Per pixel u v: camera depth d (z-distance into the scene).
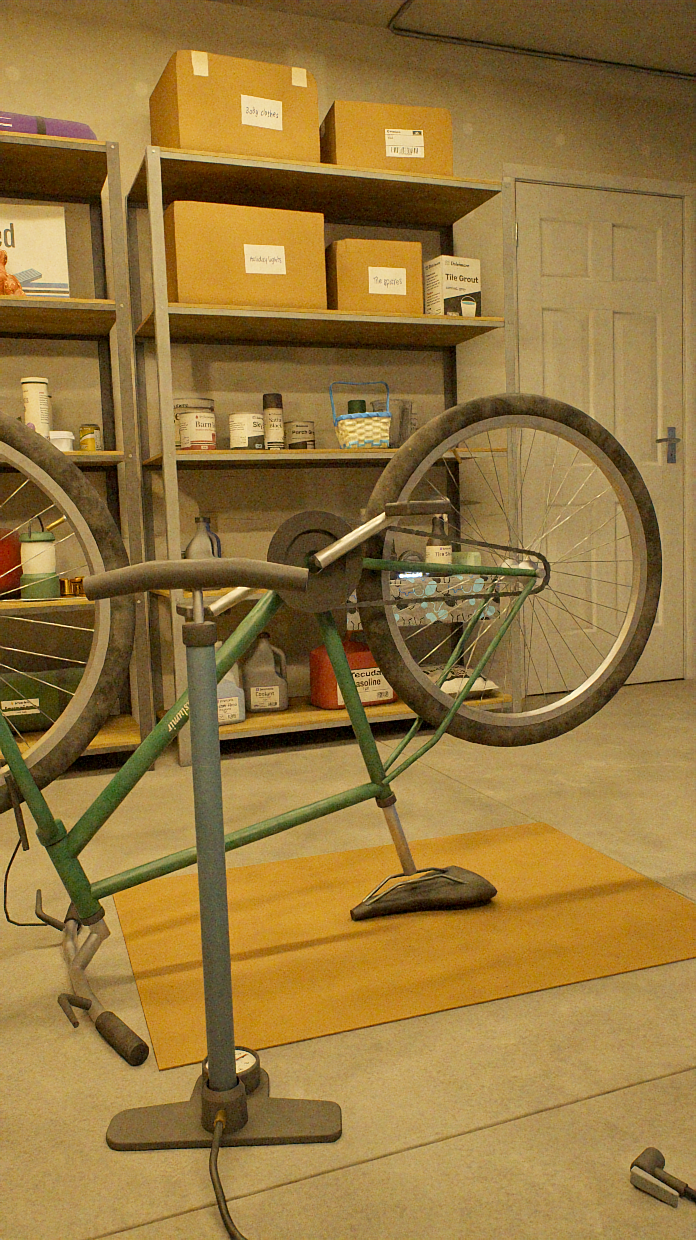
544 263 3.801
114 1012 1.453
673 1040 1.318
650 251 3.963
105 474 3.263
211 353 3.357
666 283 3.996
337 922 1.744
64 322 2.996
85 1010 1.463
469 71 3.616
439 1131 1.140
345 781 2.722
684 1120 1.144
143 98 3.213
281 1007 1.442
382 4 3.325
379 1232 0.981
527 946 1.617
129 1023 1.419
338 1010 1.426
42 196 3.113
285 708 3.285
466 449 3.217
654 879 1.907
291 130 2.983
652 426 4.033
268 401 3.167
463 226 3.655
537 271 3.781
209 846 1.109
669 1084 1.217
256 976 1.545
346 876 1.972
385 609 1.716
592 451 1.863
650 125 3.911
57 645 3.250
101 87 3.164
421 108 3.148
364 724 1.716
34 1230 1.002
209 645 1.093
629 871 1.940
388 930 1.701
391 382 3.601
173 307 2.845
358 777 2.760
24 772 1.451
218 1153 1.115
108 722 3.191
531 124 3.723
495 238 3.706
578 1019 1.383
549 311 3.827
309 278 3.039
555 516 3.900
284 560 1.596
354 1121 1.165
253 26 3.322
